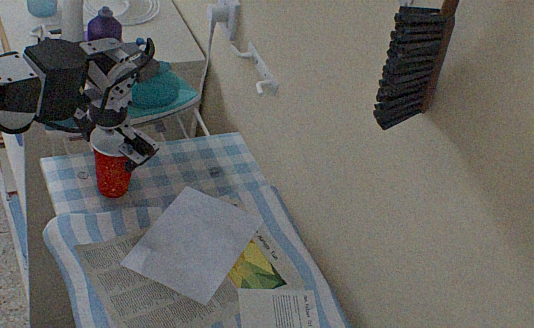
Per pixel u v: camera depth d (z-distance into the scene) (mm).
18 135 2075
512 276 911
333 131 1254
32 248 1869
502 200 909
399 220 1114
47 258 1912
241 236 1283
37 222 1820
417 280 1093
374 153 1150
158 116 1474
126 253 1214
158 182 1347
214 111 1735
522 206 880
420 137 1040
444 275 1033
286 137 1416
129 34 1722
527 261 885
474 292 980
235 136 1476
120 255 1209
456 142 972
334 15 1201
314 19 1261
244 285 1208
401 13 903
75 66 1007
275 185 1489
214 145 1446
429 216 1046
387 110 975
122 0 1783
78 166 1341
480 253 959
